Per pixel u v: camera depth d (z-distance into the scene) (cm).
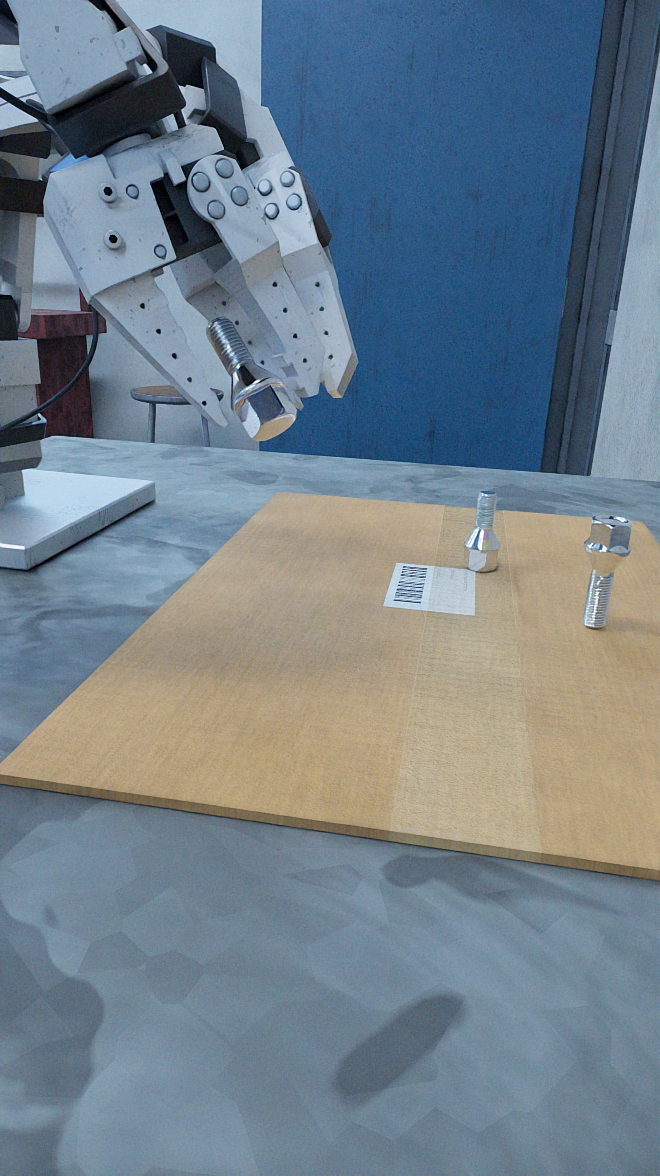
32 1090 17.0
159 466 74.7
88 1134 16.2
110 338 328.1
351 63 214.3
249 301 30.0
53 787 26.8
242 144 31.9
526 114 211.4
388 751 29.3
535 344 231.5
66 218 26.2
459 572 48.5
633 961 21.0
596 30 202.2
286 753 28.9
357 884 23.3
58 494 57.5
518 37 205.6
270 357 33.4
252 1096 17.1
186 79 33.7
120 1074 17.4
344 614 41.5
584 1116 17.0
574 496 70.2
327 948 21.0
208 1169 15.7
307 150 223.7
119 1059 17.8
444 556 51.3
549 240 221.2
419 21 208.2
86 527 52.7
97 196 26.2
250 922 21.8
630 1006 19.7
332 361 32.9
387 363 240.8
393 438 248.6
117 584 45.4
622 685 35.1
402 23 209.0
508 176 217.3
